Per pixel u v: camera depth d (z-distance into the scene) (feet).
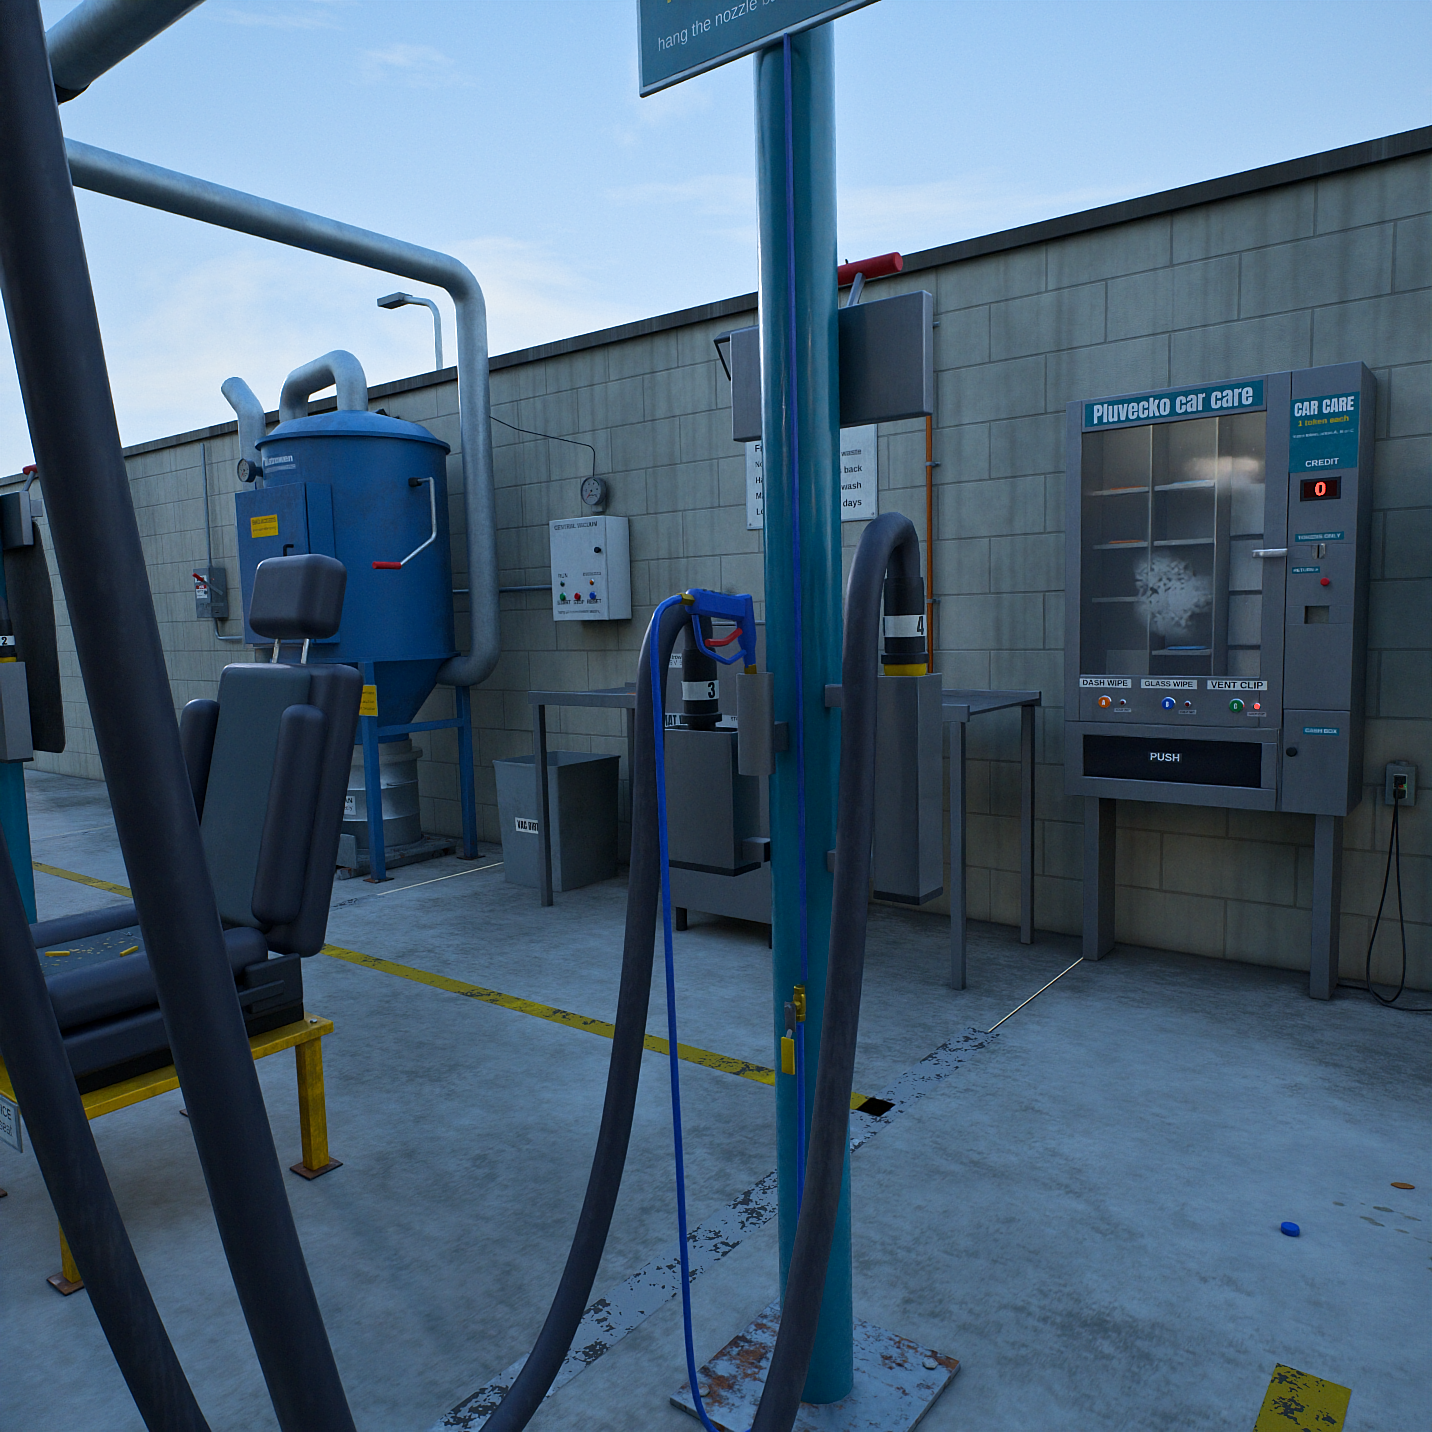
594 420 16.418
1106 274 11.726
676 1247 6.618
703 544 15.395
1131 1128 7.974
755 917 12.425
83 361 1.945
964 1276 6.260
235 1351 5.778
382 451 15.954
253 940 7.249
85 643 2.015
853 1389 5.320
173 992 2.157
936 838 4.694
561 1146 7.929
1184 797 10.774
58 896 15.830
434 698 19.386
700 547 15.432
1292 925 11.241
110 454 1.993
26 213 1.873
